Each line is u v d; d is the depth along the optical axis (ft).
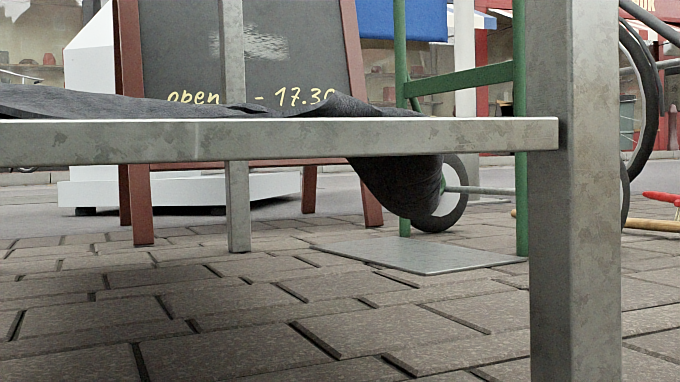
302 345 1.954
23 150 0.819
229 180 3.898
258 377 1.679
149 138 0.881
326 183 14.140
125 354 1.915
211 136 0.915
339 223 5.508
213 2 4.936
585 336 1.195
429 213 1.905
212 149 0.917
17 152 0.817
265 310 2.430
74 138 0.843
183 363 1.814
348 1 5.382
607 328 1.217
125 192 5.769
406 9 6.963
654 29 5.974
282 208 7.365
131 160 0.873
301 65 5.120
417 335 2.026
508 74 3.419
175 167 4.542
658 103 6.174
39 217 7.165
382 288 2.772
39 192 14.143
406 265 3.204
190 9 4.852
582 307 1.190
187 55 4.770
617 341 1.228
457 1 7.176
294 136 0.966
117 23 5.369
